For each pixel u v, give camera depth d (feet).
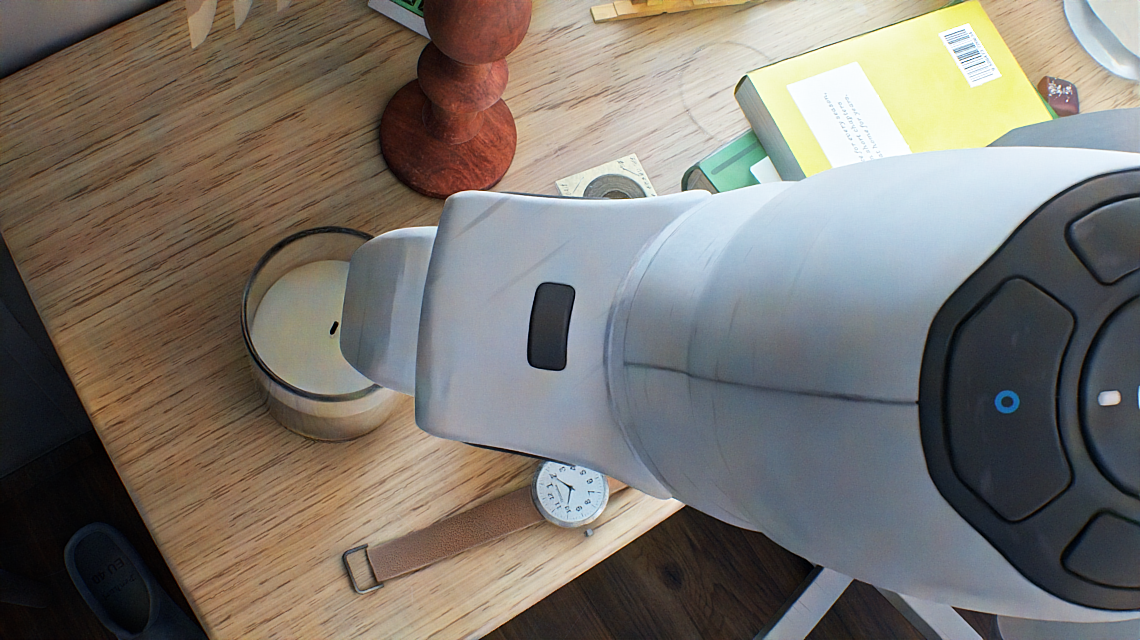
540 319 0.912
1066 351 0.524
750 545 4.330
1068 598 0.519
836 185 0.681
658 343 0.835
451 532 1.784
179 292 1.837
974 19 2.167
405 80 2.065
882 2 2.375
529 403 0.914
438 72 1.783
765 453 0.651
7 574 3.220
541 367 0.921
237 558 1.706
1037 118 2.111
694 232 0.863
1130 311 0.507
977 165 0.581
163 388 1.775
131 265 1.835
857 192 0.642
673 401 0.816
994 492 0.510
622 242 0.921
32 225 1.820
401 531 1.777
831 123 1.995
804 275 0.627
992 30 2.167
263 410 1.799
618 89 2.152
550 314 0.912
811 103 2.002
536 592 1.787
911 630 4.336
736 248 0.734
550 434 0.914
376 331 1.107
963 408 0.515
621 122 2.127
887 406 0.540
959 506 0.520
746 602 4.245
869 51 2.076
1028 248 0.514
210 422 1.773
